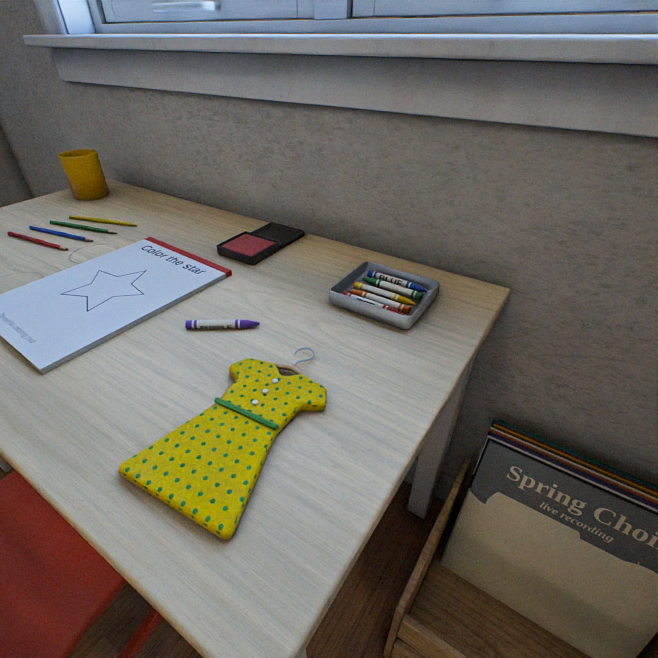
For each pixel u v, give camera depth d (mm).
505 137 515
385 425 382
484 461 689
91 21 898
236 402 391
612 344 572
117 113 918
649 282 509
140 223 783
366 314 521
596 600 653
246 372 424
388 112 581
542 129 489
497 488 691
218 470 331
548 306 595
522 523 684
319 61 585
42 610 490
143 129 896
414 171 604
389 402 406
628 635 641
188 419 390
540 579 696
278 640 249
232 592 270
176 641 729
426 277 607
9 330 493
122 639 732
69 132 1068
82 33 892
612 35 406
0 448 365
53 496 326
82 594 503
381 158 622
